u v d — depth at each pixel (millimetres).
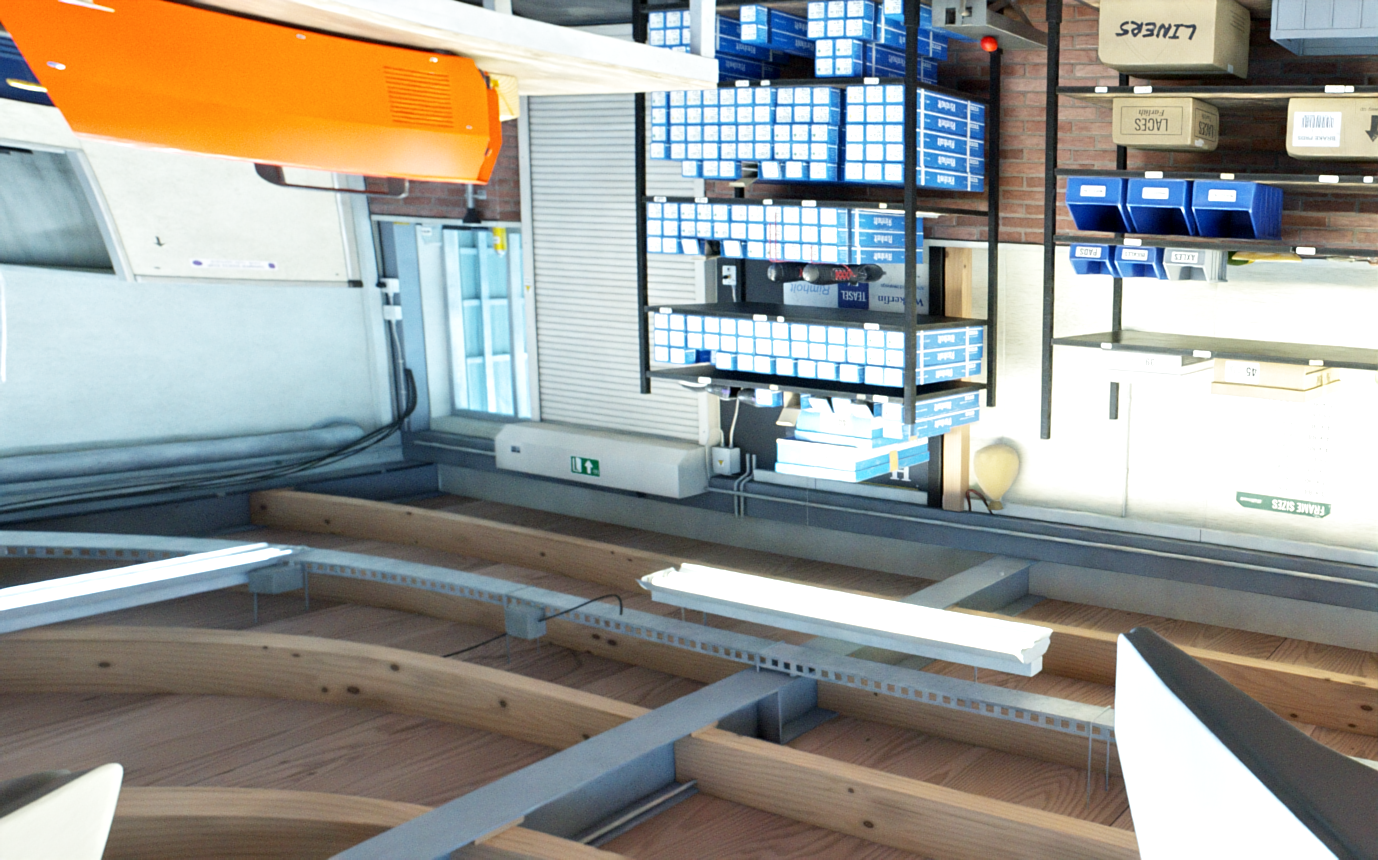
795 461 4221
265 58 1736
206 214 3987
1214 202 3514
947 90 4030
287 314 5588
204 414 5410
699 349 4365
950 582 4424
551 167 5469
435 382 6114
